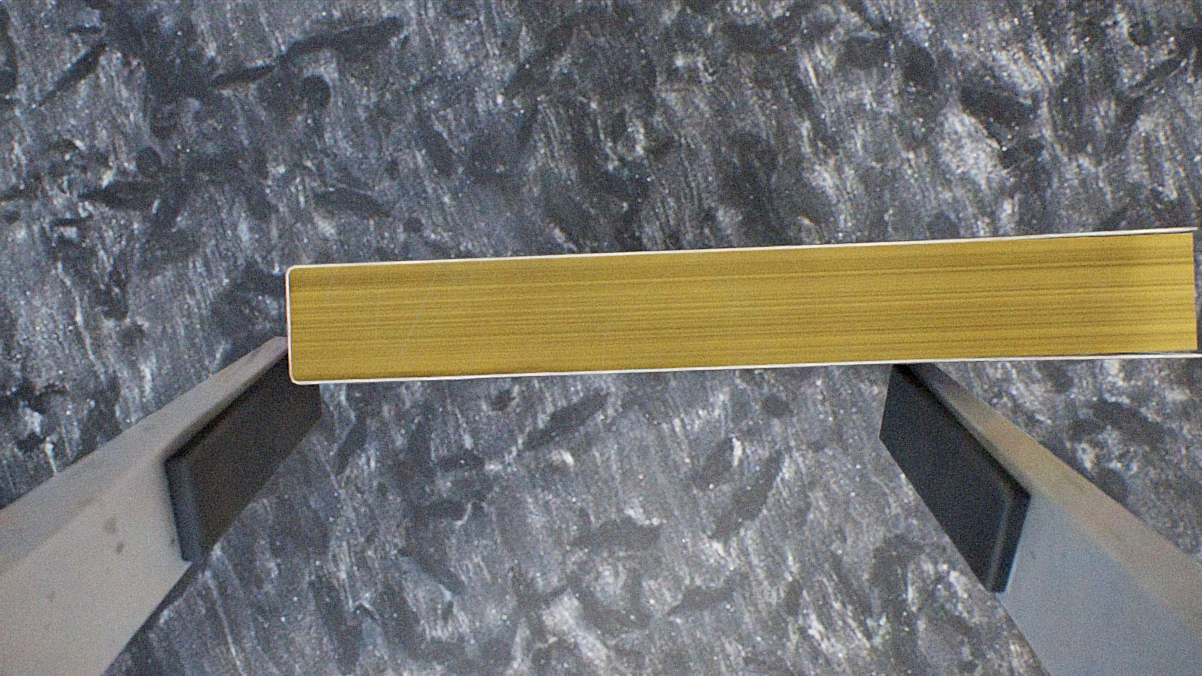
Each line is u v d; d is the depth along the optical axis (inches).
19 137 10.70
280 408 3.48
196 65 10.64
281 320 10.61
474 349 3.52
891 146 10.42
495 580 10.54
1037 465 2.81
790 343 3.48
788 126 10.45
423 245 10.57
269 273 10.62
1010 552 2.77
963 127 10.40
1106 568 2.29
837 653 10.43
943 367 10.40
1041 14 10.38
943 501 3.22
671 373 10.49
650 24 10.50
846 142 10.44
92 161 10.68
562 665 10.52
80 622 2.29
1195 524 10.32
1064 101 10.37
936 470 3.30
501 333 3.51
